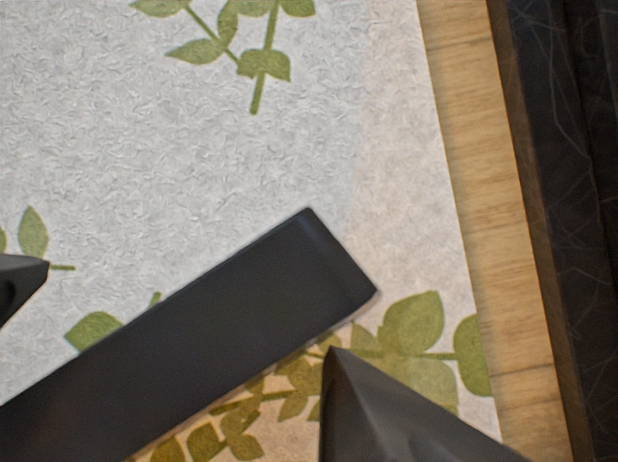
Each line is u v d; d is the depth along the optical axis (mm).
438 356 131
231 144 128
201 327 70
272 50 127
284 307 69
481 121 130
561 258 120
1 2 127
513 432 135
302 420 132
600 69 109
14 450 71
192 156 128
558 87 118
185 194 129
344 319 69
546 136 119
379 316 130
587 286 120
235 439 132
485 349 134
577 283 120
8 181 129
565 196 119
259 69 127
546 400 134
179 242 130
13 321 131
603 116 112
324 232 71
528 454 135
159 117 128
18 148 129
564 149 119
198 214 129
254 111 128
